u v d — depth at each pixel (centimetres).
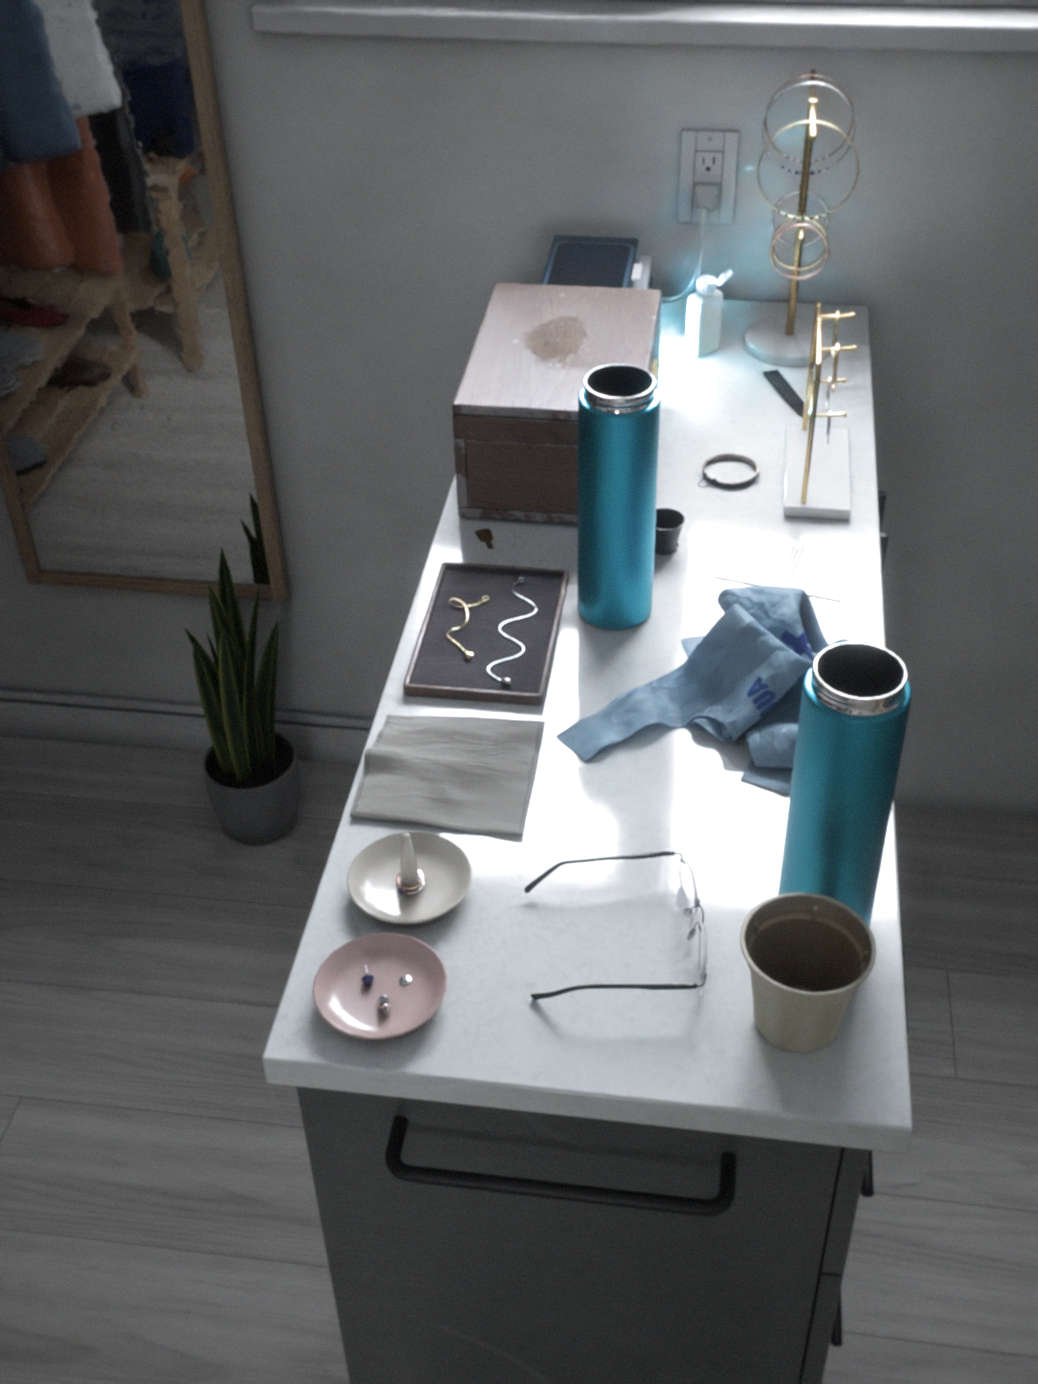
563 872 126.5
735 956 119.4
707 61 186.2
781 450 175.6
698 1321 133.1
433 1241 131.0
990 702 240.8
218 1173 206.5
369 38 190.0
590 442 138.5
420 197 201.9
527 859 127.6
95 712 267.6
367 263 208.7
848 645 108.6
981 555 224.3
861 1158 115.7
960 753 248.1
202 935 238.1
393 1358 144.8
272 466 231.6
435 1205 127.5
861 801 109.1
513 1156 121.5
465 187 200.2
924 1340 187.6
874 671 109.9
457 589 155.4
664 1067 111.7
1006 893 241.9
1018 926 236.7
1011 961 231.5
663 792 133.4
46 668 264.2
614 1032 114.2
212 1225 200.7
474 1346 141.3
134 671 261.9
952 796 254.1
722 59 185.8
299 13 187.4
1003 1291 192.1
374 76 192.8
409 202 202.5
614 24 183.1
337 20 187.2
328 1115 121.5
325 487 232.7
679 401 184.4
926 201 193.1
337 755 266.0
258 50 192.9
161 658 259.1
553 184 198.3
